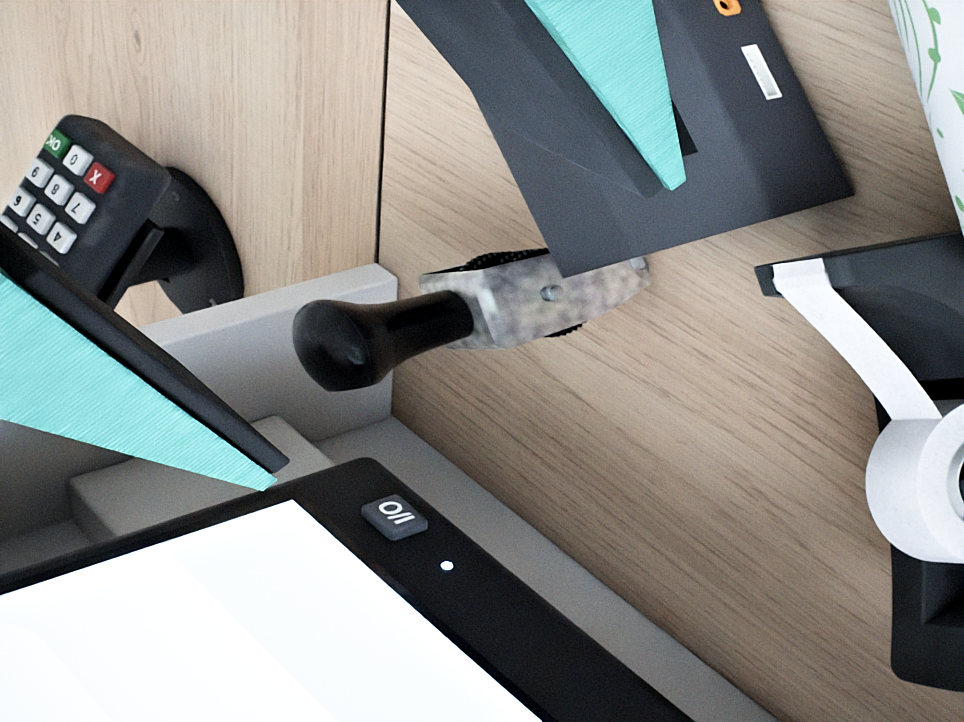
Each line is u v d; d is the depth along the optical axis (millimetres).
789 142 481
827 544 573
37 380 114
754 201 475
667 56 475
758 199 474
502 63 131
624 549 682
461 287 558
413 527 475
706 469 613
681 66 474
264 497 487
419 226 706
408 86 666
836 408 541
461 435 753
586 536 702
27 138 1060
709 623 654
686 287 578
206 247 874
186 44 814
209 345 701
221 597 449
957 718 553
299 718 413
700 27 474
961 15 338
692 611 660
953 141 368
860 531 556
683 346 593
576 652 440
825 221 508
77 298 114
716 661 661
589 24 121
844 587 575
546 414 687
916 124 461
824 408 545
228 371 718
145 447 124
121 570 455
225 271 867
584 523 699
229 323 701
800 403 554
